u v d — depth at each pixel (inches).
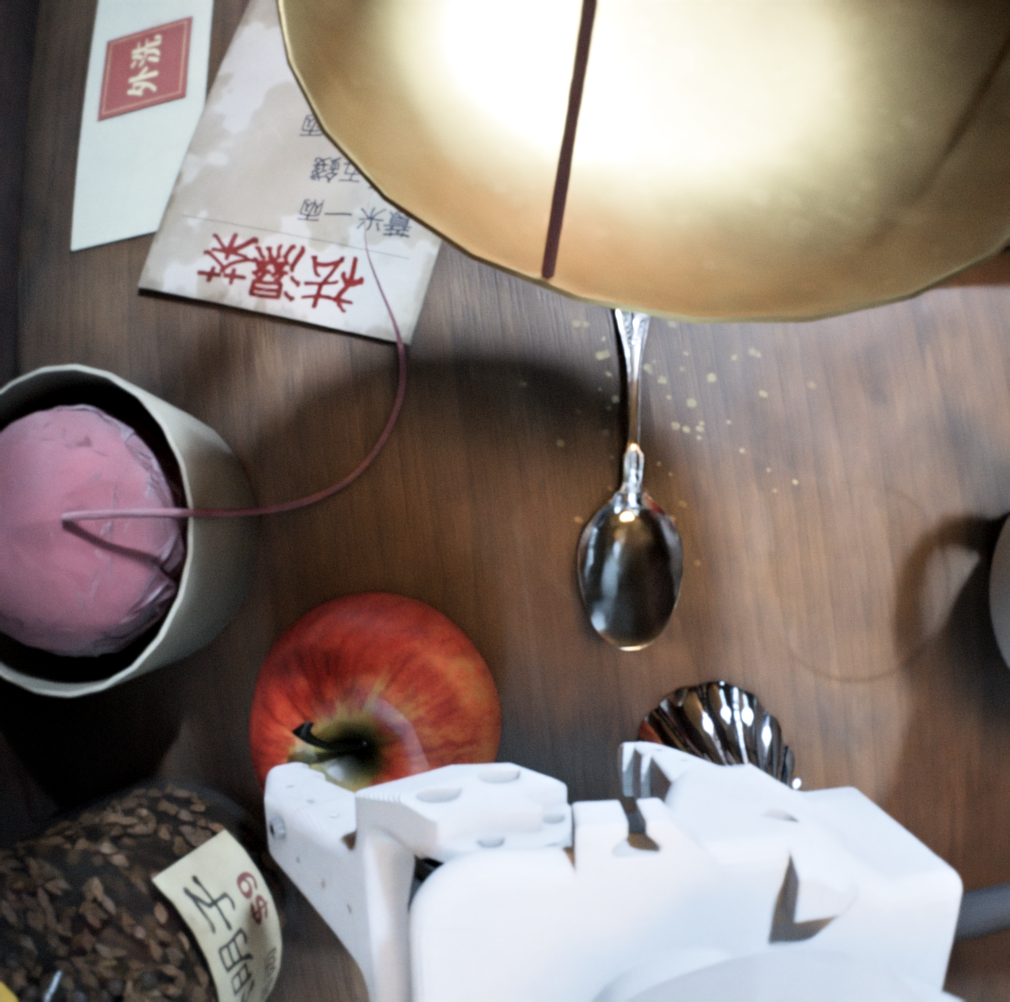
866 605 9.49
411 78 5.66
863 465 9.58
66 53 11.34
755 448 9.75
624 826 3.11
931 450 9.48
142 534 8.21
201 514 8.30
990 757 9.17
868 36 5.51
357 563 10.26
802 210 5.41
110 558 7.99
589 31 3.07
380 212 10.39
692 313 4.35
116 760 10.54
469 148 5.64
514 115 5.76
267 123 10.64
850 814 4.04
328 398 10.42
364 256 10.38
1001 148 4.76
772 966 2.20
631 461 9.66
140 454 8.57
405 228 10.34
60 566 7.68
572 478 10.00
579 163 5.70
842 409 9.64
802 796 4.37
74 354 10.93
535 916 3.12
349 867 4.35
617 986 3.07
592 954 3.13
